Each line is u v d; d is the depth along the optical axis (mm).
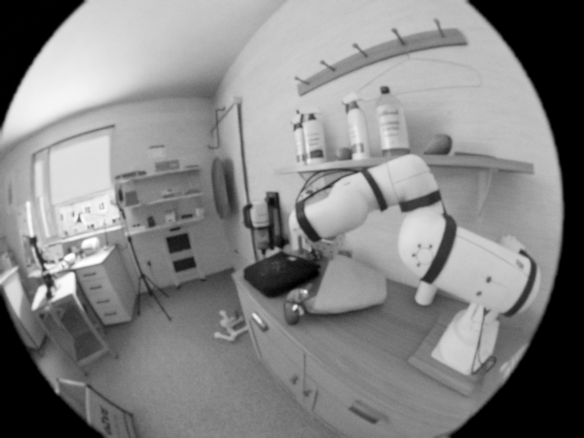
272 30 705
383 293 411
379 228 553
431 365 148
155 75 1052
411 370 171
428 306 328
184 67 1105
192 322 1272
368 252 606
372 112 470
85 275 814
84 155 1088
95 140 1150
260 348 740
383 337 294
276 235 1022
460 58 132
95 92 766
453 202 317
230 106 1278
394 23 230
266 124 1004
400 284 473
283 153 929
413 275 449
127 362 627
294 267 616
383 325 331
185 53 907
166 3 296
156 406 362
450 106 246
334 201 278
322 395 318
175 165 1611
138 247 1623
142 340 920
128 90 1072
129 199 1443
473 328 113
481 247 88
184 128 1780
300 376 397
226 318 1295
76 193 1082
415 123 361
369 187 260
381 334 305
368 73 420
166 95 1507
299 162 691
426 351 190
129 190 1510
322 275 635
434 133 321
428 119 322
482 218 235
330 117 620
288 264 635
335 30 423
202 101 1833
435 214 156
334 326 375
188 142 1842
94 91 742
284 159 933
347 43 420
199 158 1954
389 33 272
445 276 118
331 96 583
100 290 924
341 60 464
